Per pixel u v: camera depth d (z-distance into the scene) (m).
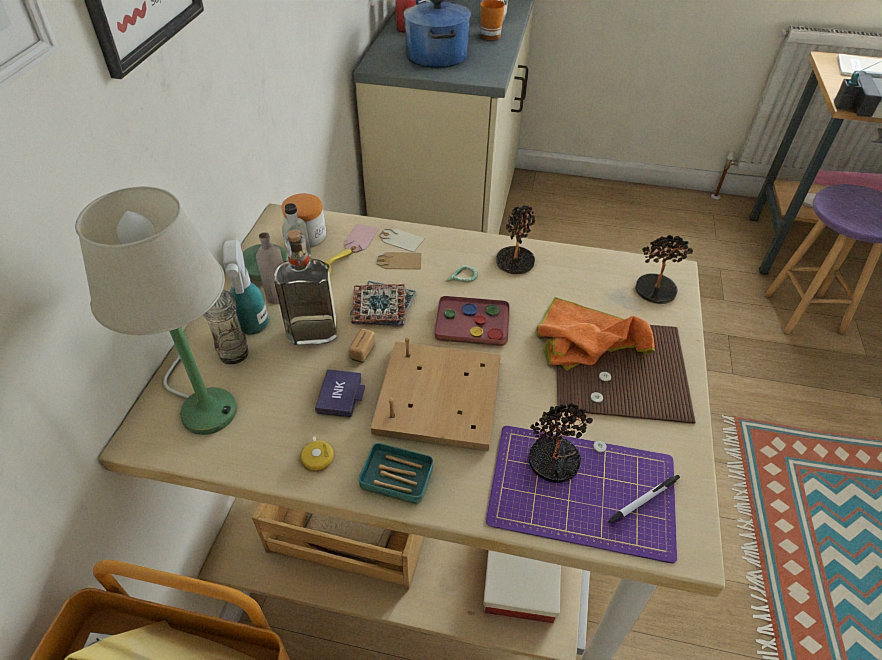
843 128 2.640
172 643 0.913
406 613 1.389
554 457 1.012
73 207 0.892
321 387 1.125
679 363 1.160
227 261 1.072
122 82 0.949
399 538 1.495
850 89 2.045
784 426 2.106
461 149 1.970
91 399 0.994
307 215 1.328
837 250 2.154
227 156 1.282
